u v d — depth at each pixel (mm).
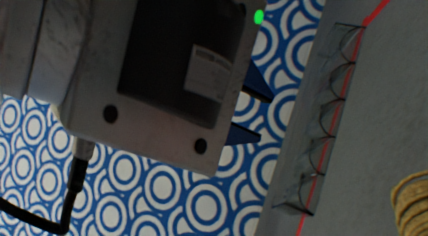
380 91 245
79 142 121
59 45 89
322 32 562
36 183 922
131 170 789
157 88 87
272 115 656
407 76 209
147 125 106
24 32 83
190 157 117
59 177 887
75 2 87
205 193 703
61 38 89
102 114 99
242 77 117
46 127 925
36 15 82
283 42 660
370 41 301
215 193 693
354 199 233
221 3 83
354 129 275
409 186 133
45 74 95
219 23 84
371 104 254
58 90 102
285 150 578
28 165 942
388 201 187
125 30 95
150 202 759
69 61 93
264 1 112
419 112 183
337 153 299
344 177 265
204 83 87
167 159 113
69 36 89
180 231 720
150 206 758
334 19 493
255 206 655
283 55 657
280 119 649
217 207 688
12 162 973
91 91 95
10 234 949
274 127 652
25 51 86
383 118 226
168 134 110
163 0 85
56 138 905
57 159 896
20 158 959
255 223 652
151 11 88
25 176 944
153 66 87
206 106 90
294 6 657
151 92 88
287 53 654
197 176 714
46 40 88
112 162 815
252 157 666
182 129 112
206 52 85
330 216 270
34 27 83
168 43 85
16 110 985
